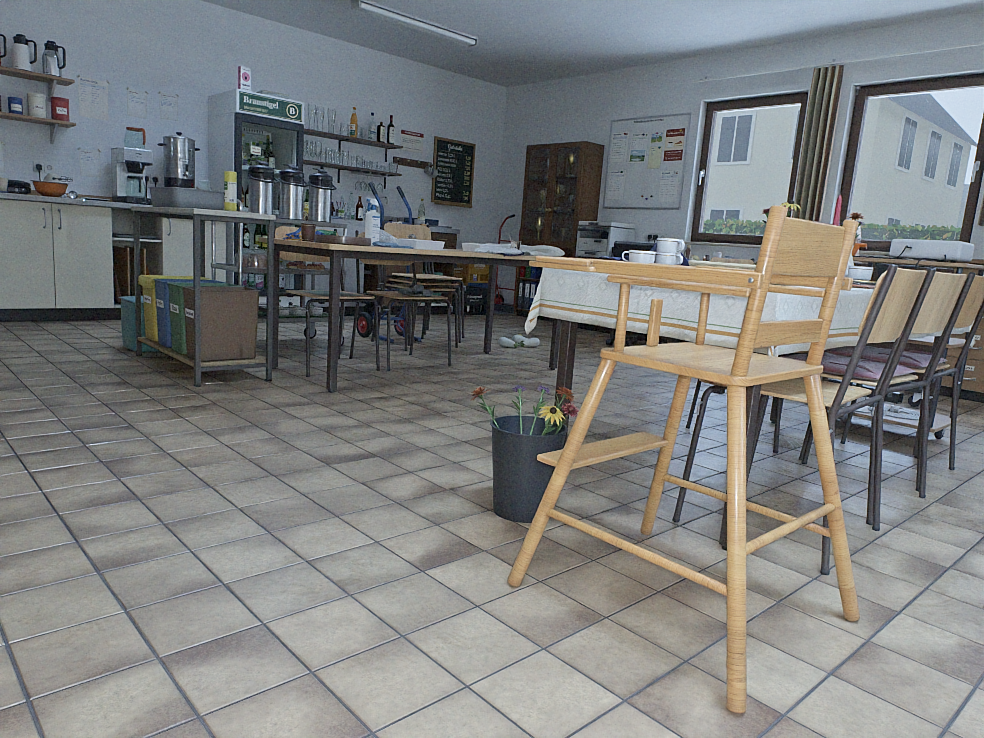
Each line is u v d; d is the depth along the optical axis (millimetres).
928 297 2167
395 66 7302
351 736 1126
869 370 2295
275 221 4414
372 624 1454
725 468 2724
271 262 3577
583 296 2178
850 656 1468
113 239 5308
